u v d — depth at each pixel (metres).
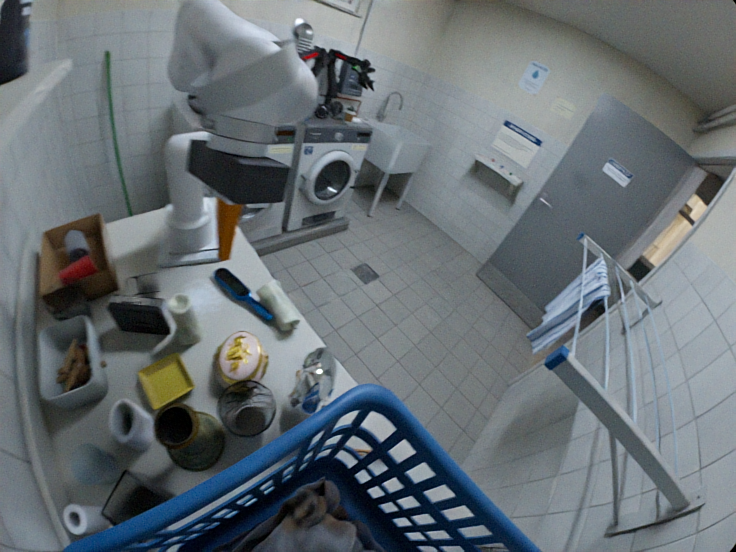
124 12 0.700
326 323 1.686
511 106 2.073
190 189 0.514
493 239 2.681
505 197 2.440
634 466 0.384
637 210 1.390
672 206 1.203
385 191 3.348
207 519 0.194
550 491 0.578
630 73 1.239
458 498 0.223
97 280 0.421
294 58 0.222
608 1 0.770
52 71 0.187
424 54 2.287
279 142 1.386
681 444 0.295
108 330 0.412
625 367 0.717
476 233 2.802
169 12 0.865
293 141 1.445
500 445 1.114
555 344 2.290
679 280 0.681
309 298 1.782
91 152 1.066
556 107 1.798
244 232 1.676
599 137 1.444
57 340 0.321
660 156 1.150
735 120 0.495
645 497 0.286
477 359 1.859
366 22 1.643
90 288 0.415
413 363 1.674
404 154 2.338
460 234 2.948
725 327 0.342
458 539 0.235
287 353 0.532
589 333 1.210
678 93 1.009
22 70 0.155
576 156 1.621
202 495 0.151
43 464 0.181
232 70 0.193
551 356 0.354
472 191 2.671
